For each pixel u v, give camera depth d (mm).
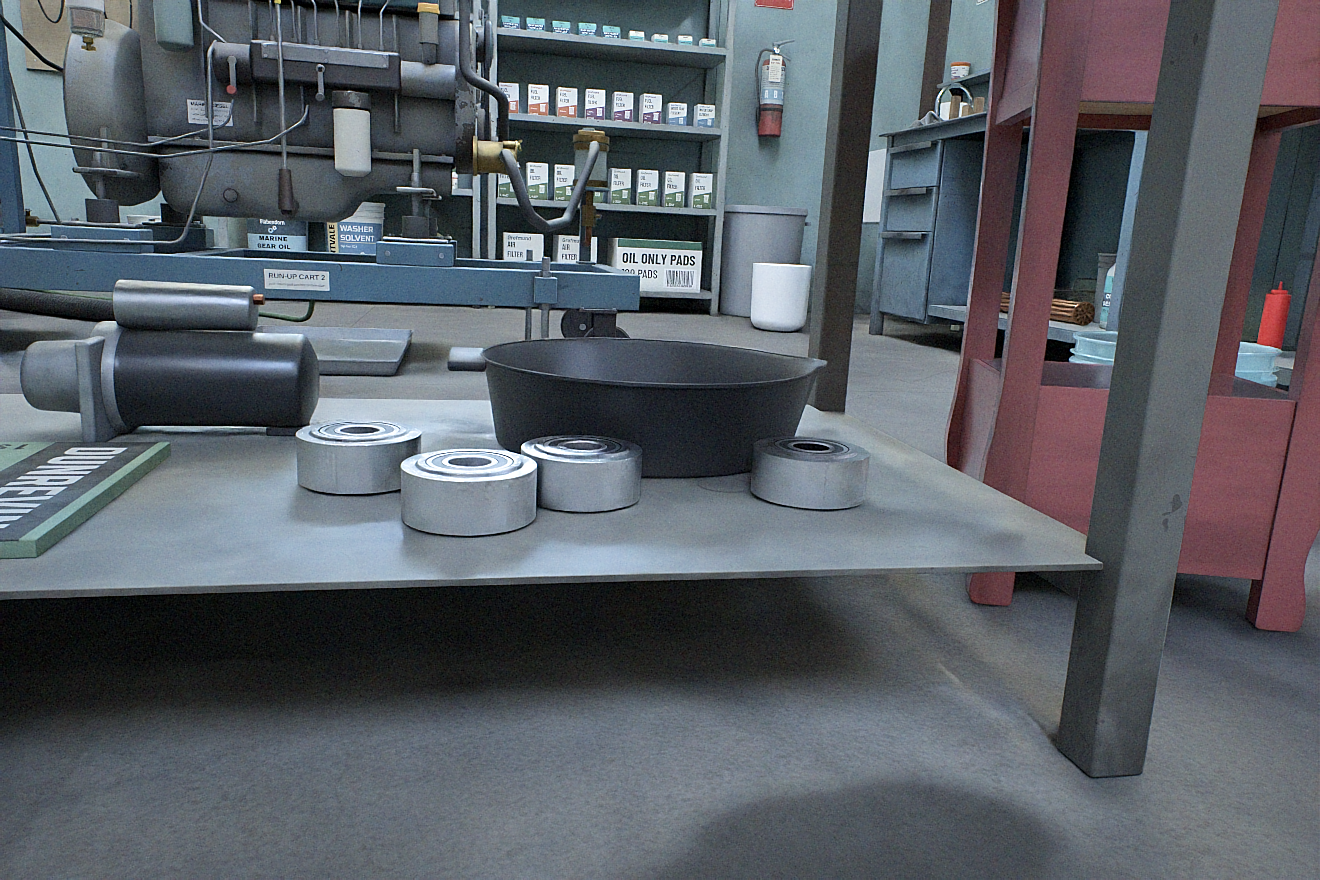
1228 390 1117
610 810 703
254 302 1026
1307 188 2944
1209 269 696
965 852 677
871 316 4427
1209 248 693
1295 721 897
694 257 4962
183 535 716
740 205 4931
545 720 826
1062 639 1055
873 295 4406
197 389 990
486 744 784
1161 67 703
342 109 2537
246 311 1008
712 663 951
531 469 774
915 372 3198
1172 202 690
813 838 683
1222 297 704
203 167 2605
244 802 693
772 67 5080
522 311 4737
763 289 4294
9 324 3245
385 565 674
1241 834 717
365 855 642
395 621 1014
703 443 940
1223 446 1075
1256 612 1107
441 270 2569
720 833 683
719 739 809
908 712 873
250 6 2509
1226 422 1069
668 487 917
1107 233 3849
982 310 1300
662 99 5156
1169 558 746
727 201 5347
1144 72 1006
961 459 1321
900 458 1091
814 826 697
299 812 684
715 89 5233
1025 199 1050
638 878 632
